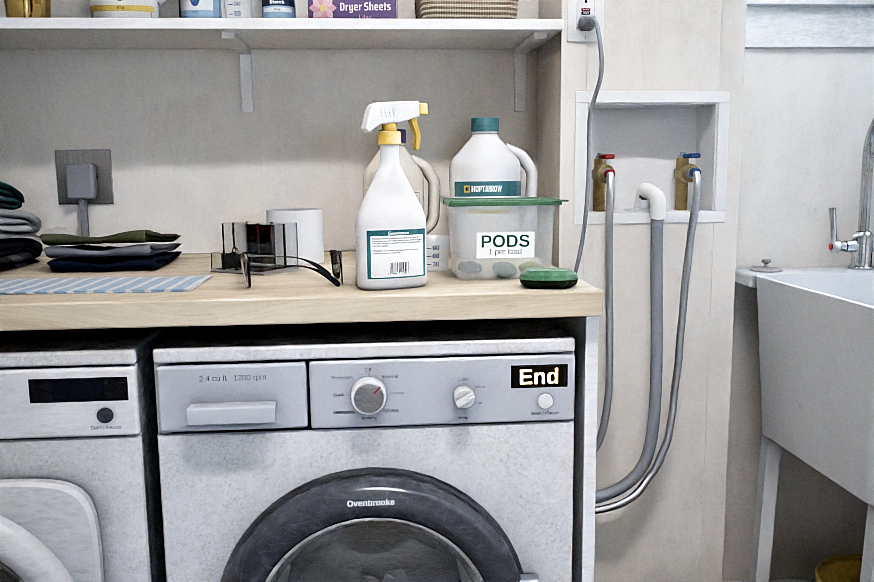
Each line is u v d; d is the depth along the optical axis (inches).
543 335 47.79
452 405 46.98
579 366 48.98
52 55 67.37
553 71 64.64
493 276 50.97
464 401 45.82
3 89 67.46
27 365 44.91
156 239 59.91
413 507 45.89
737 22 62.67
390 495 45.81
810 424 61.56
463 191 62.89
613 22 61.96
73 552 45.58
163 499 46.63
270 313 44.99
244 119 69.27
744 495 77.75
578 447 49.65
